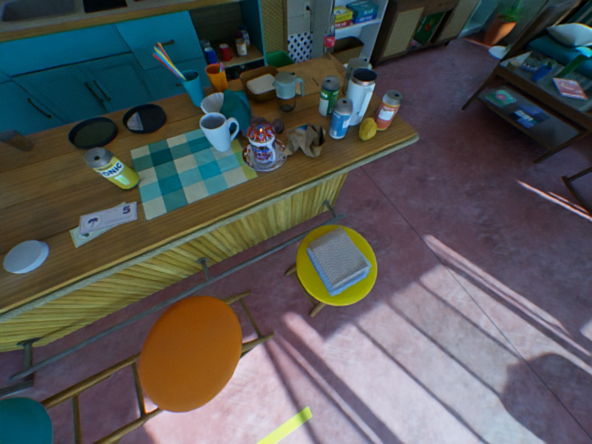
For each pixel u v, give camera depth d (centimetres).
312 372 115.7
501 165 189.1
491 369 118.4
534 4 261.3
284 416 107.1
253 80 82.1
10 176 61.3
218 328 67.0
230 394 110.6
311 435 104.0
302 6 197.0
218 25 175.9
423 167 185.9
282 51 213.8
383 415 108.2
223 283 136.3
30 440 54.6
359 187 174.2
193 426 104.5
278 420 106.3
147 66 140.2
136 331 122.8
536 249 152.5
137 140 69.1
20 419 56.3
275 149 67.7
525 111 199.9
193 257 115.2
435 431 105.8
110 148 67.2
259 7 144.0
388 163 187.1
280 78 66.2
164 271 112.2
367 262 76.0
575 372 118.7
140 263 93.4
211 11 166.7
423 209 165.8
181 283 135.7
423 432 105.6
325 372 115.9
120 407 107.2
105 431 103.0
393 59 267.7
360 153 68.8
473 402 111.5
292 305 131.2
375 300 133.7
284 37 208.7
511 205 169.5
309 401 110.0
